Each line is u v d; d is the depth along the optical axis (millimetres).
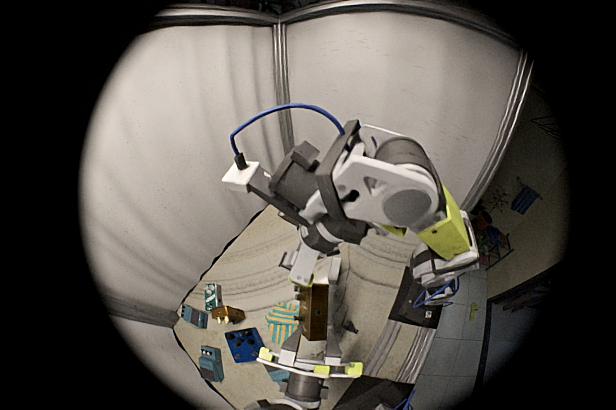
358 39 290
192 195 370
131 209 154
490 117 219
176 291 301
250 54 317
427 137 399
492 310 604
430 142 402
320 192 111
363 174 92
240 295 413
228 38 211
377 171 87
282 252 562
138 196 171
